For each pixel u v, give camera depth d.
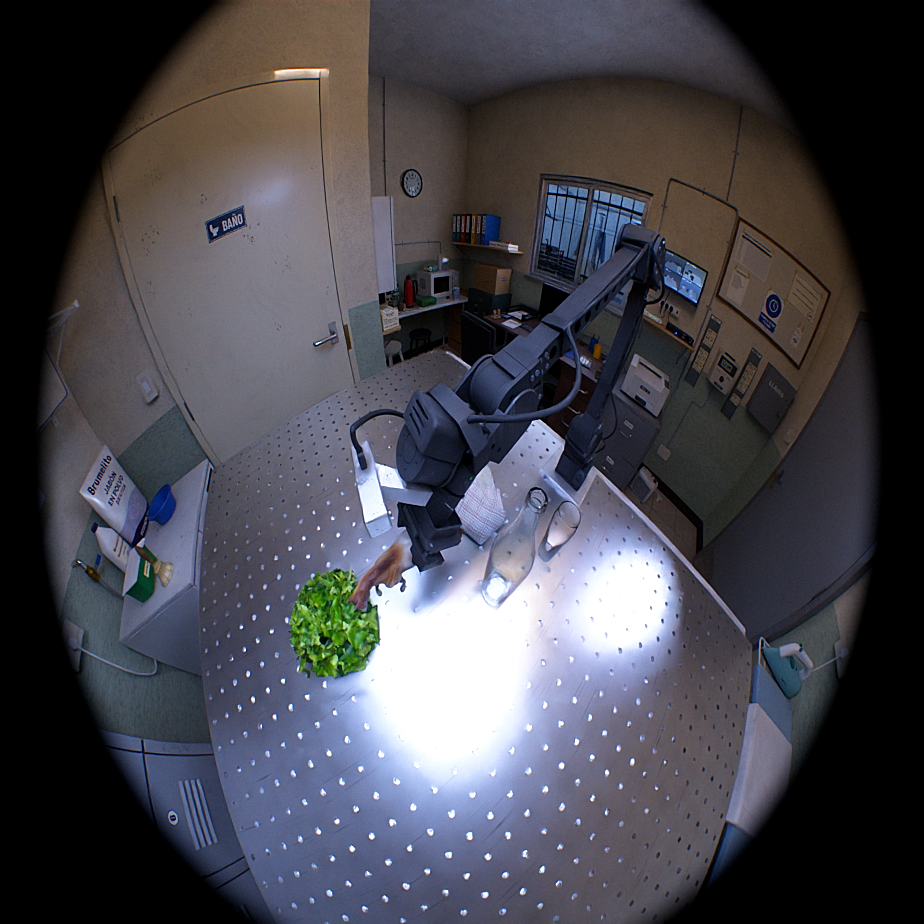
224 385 0.664
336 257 0.820
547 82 0.933
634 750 0.203
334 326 0.980
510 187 1.835
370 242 0.926
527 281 2.235
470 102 1.467
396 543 0.318
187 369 0.492
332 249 0.787
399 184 1.755
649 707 0.249
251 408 0.815
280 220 0.561
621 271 0.239
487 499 0.540
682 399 1.337
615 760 0.203
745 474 0.911
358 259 0.931
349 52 0.308
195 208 0.273
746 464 0.905
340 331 1.020
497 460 0.250
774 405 0.584
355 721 0.265
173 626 0.282
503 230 2.165
